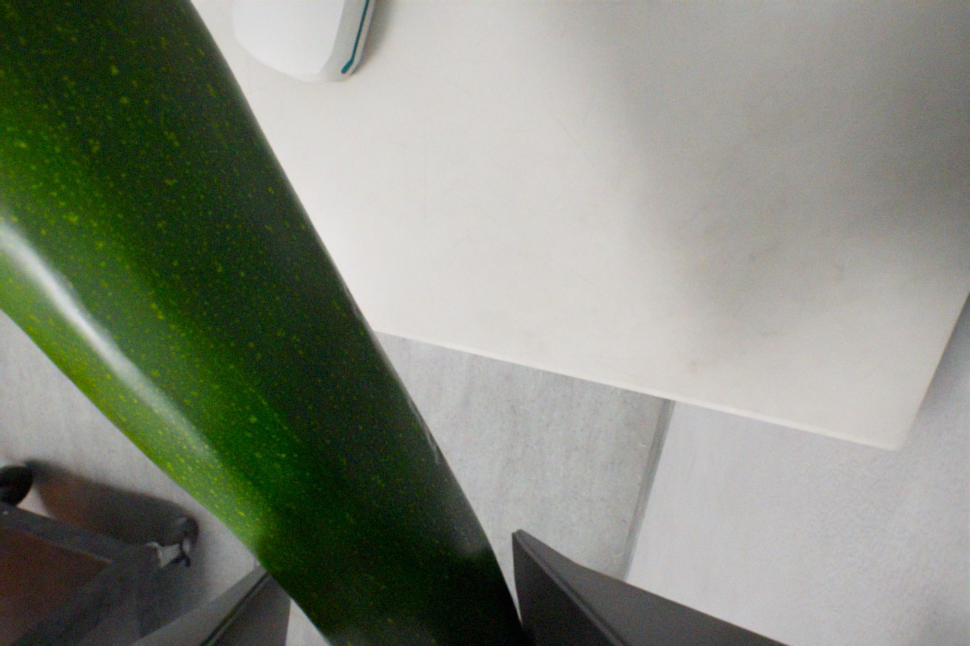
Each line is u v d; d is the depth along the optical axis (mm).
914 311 187
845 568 255
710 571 477
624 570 1030
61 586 1323
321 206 234
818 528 291
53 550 1291
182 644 81
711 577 470
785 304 197
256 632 100
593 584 96
